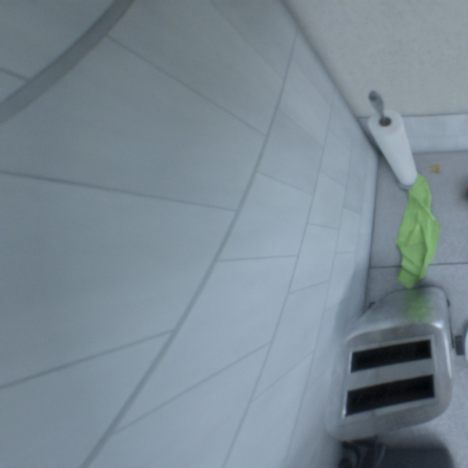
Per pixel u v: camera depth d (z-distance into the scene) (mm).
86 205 108
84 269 107
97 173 111
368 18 252
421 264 421
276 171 199
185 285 134
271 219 190
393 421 191
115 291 113
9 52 102
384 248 443
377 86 339
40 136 103
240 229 163
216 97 159
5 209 96
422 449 310
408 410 193
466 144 525
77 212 106
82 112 111
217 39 168
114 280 113
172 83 139
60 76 109
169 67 140
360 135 426
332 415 194
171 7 148
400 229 460
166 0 147
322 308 260
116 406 117
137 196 120
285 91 224
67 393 107
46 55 108
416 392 205
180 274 132
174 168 133
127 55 126
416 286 409
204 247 142
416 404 194
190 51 151
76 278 106
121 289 115
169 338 129
